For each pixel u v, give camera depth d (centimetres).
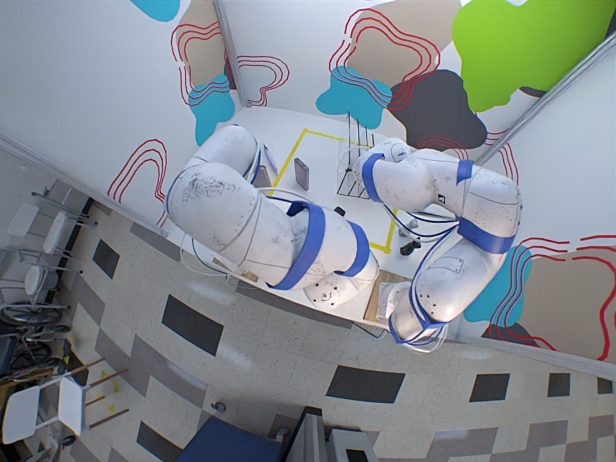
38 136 15.7
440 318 17.8
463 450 74.1
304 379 113.2
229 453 55.8
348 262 21.6
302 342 124.2
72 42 14.1
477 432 79.3
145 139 45.9
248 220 16.6
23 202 78.0
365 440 78.2
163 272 138.3
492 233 15.8
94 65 20.0
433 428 87.8
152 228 60.4
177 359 112.1
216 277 139.3
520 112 37.3
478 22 24.0
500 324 35.8
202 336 121.9
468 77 39.7
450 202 20.8
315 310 132.7
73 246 141.0
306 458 51.3
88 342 103.1
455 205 20.1
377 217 70.9
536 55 21.7
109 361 100.2
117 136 35.0
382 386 109.0
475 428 81.3
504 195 13.5
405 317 25.0
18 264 77.4
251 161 26.8
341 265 21.5
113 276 132.7
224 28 47.2
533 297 28.0
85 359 95.6
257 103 92.0
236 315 129.9
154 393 96.2
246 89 83.3
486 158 62.3
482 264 16.8
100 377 91.9
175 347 115.9
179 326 123.1
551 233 27.1
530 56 22.8
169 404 94.3
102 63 21.3
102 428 71.6
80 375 87.9
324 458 52.7
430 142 76.0
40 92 13.3
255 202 17.3
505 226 14.2
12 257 72.0
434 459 74.7
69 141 22.2
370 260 24.7
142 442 74.2
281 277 20.7
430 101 57.1
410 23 33.5
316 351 121.7
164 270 139.0
